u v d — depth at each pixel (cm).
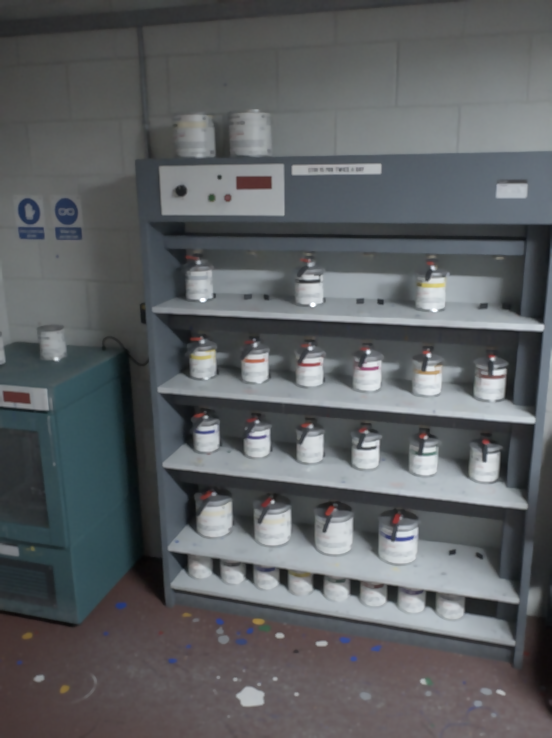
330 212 241.4
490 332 250.4
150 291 270.0
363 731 240.1
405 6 250.5
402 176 231.4
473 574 275.9
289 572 295.4
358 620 286.0
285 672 268.5
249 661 274.8
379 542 287.2
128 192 300.5
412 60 254.6
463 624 275.5
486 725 241.7
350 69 261.5
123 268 311.0
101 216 307.3
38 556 288.1
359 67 260.4
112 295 316.2
